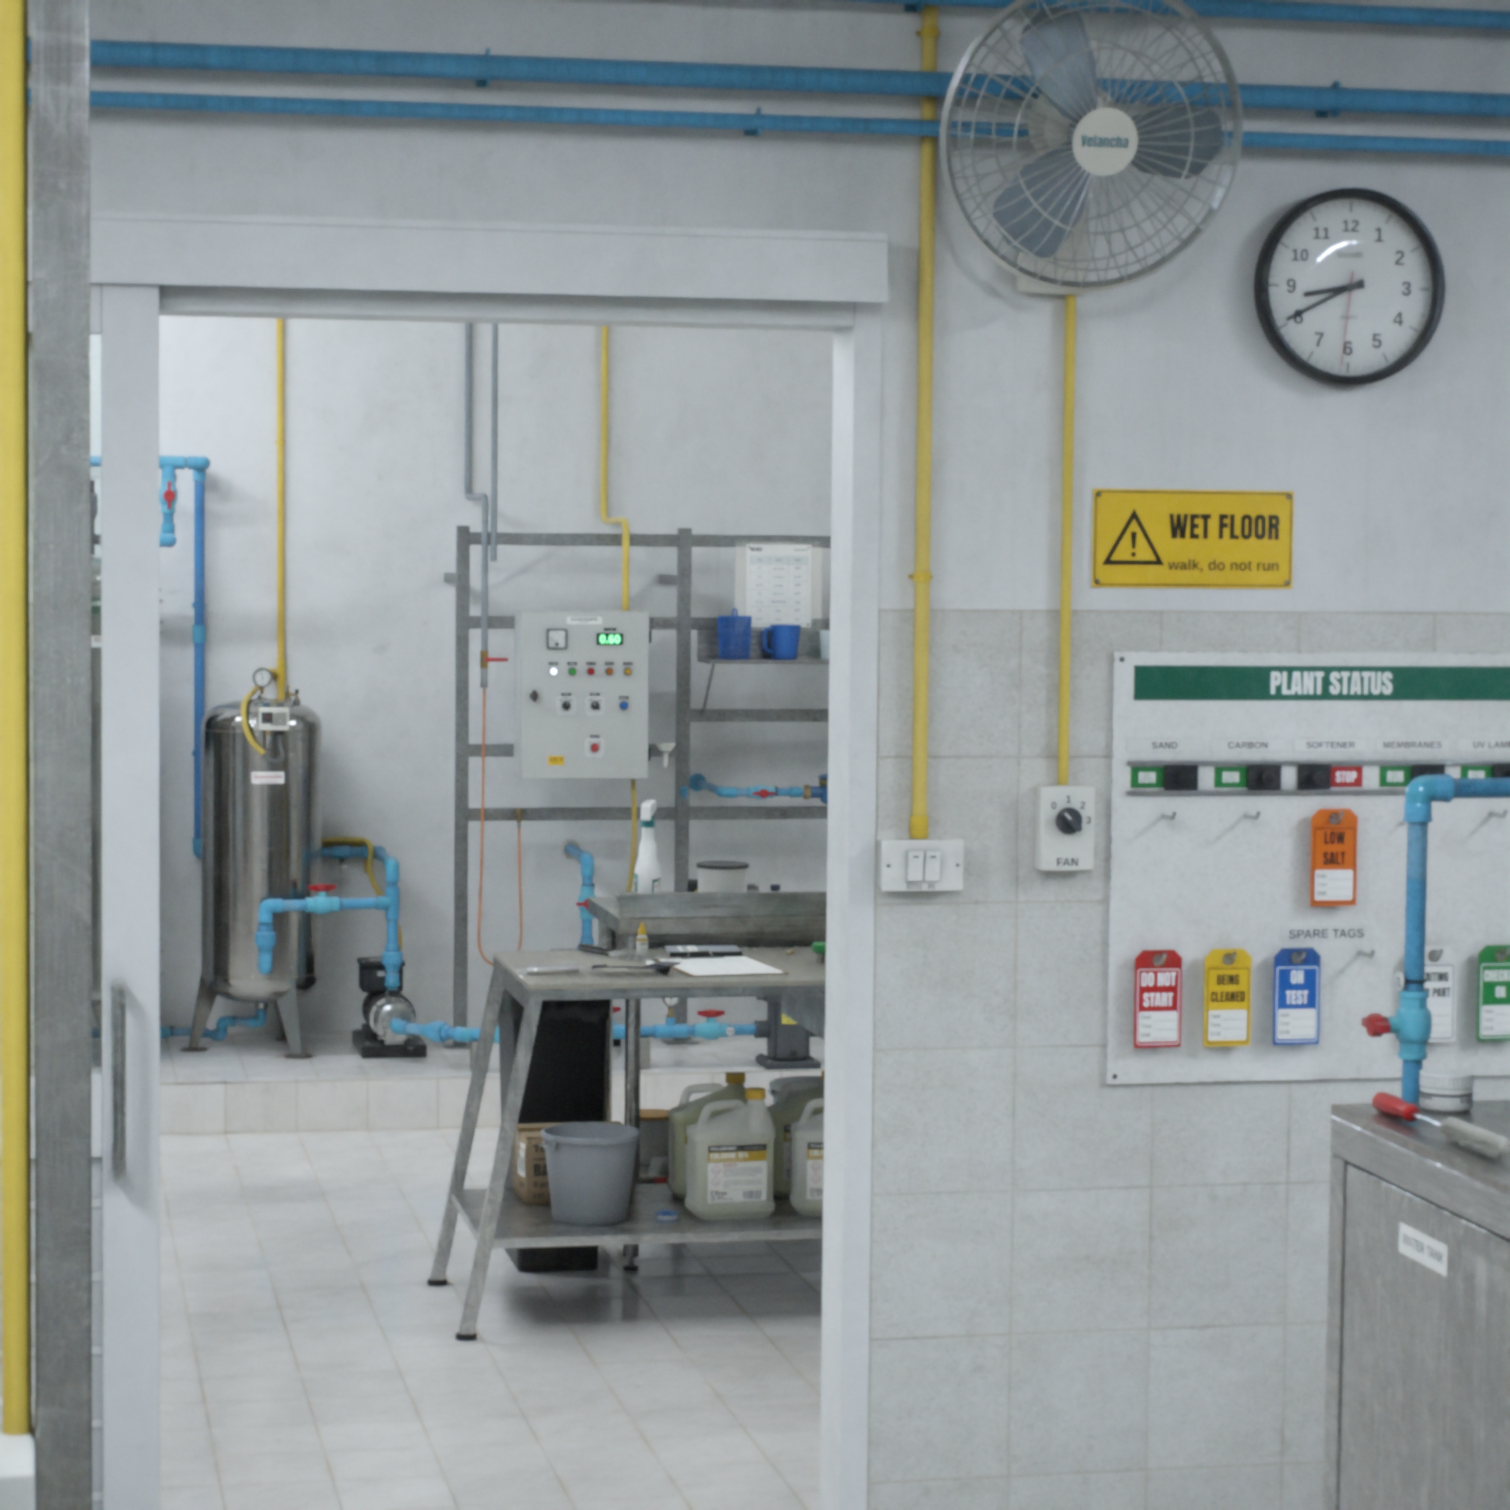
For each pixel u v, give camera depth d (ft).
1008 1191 16.274
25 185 7.994
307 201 15.330
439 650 36.690
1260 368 16.263
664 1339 24.969
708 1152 25.569
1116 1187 16.379
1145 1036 16.241
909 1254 16.194
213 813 34.848
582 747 35.197
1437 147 16.143
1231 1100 16.464
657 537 35.757
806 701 37.523
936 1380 16.260
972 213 15.414
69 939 8.079
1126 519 16.169
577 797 37.088
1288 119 16.212
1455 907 16.597
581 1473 21.384
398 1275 27.025
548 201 15.544
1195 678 16.260
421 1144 32.818
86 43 7.957
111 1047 15.053
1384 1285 11.462
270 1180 30.919
